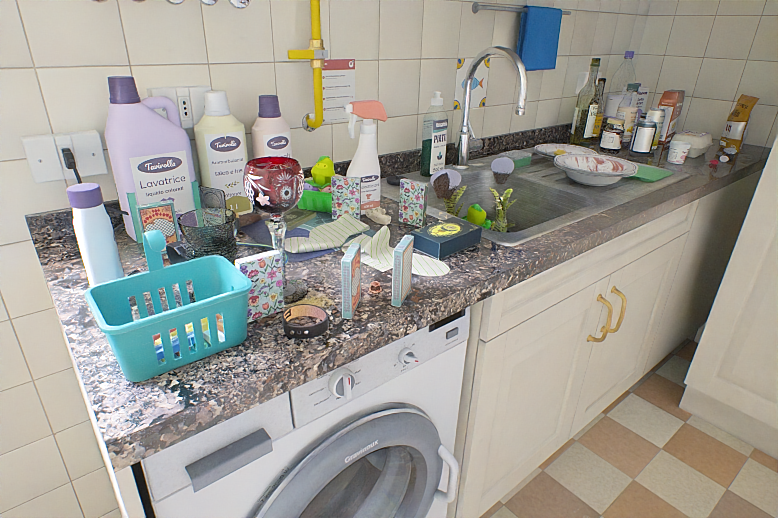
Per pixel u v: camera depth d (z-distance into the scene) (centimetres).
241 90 104.7
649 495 146.4
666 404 182.7
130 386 54.2
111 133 81.4
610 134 167.7
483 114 157.7
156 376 55.9
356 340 64.5
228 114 94.6
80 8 82.3
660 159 159.9
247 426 66.3
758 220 141.4
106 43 86.4
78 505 114.9
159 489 60.3
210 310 56.4
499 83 157.3
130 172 83.6
